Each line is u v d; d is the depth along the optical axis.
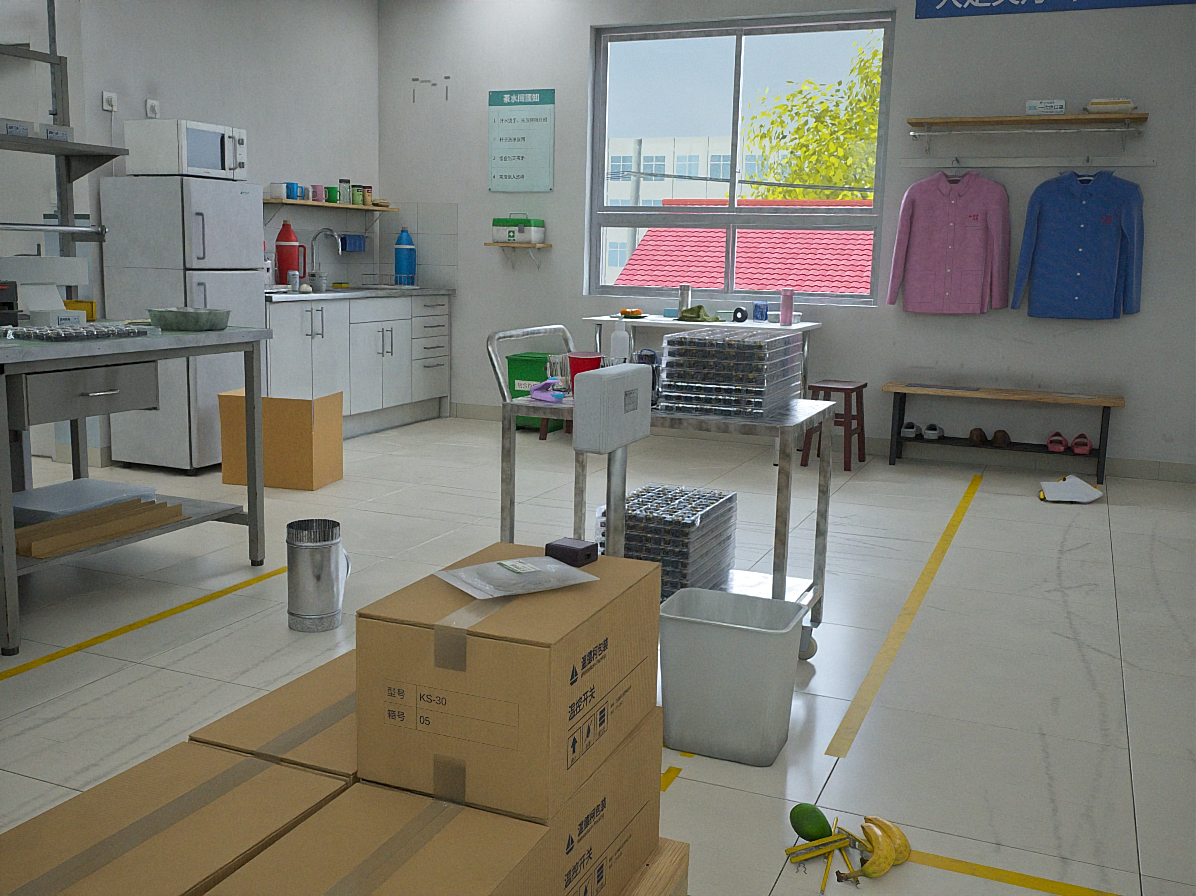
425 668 1.506
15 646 3.068
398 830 1.435
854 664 3.154
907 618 3.570
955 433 6.367
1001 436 5.990
